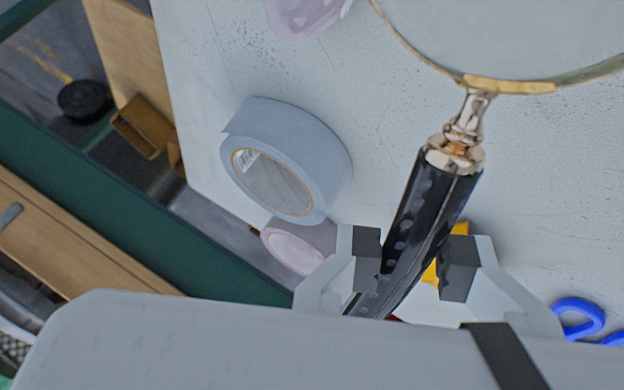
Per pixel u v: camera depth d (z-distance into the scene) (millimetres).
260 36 341
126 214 1031
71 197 1040
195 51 403
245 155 432
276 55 347
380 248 153
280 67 355
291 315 123
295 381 108
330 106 355
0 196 993
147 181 2301
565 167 275
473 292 149
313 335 117
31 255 940
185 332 120
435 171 136
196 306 127
